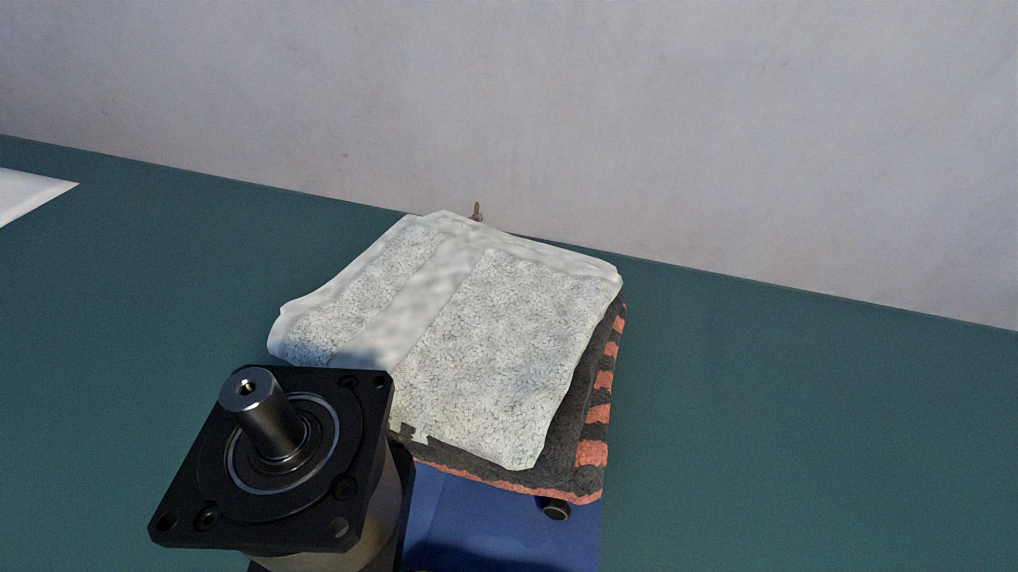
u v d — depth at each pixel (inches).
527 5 15.05
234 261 12.97
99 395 9.68
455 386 8.27
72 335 10.75
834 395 10.98
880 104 14.75
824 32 13.73
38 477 8.40
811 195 17.50
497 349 8.97
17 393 9.59
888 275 19.25
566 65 16.14
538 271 10.76
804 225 18.48
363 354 8.50
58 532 7.78
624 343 11.73
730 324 12.49
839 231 18.31
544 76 16.59
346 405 5.84
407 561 7.81
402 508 7.63
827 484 9.34
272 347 8.81
